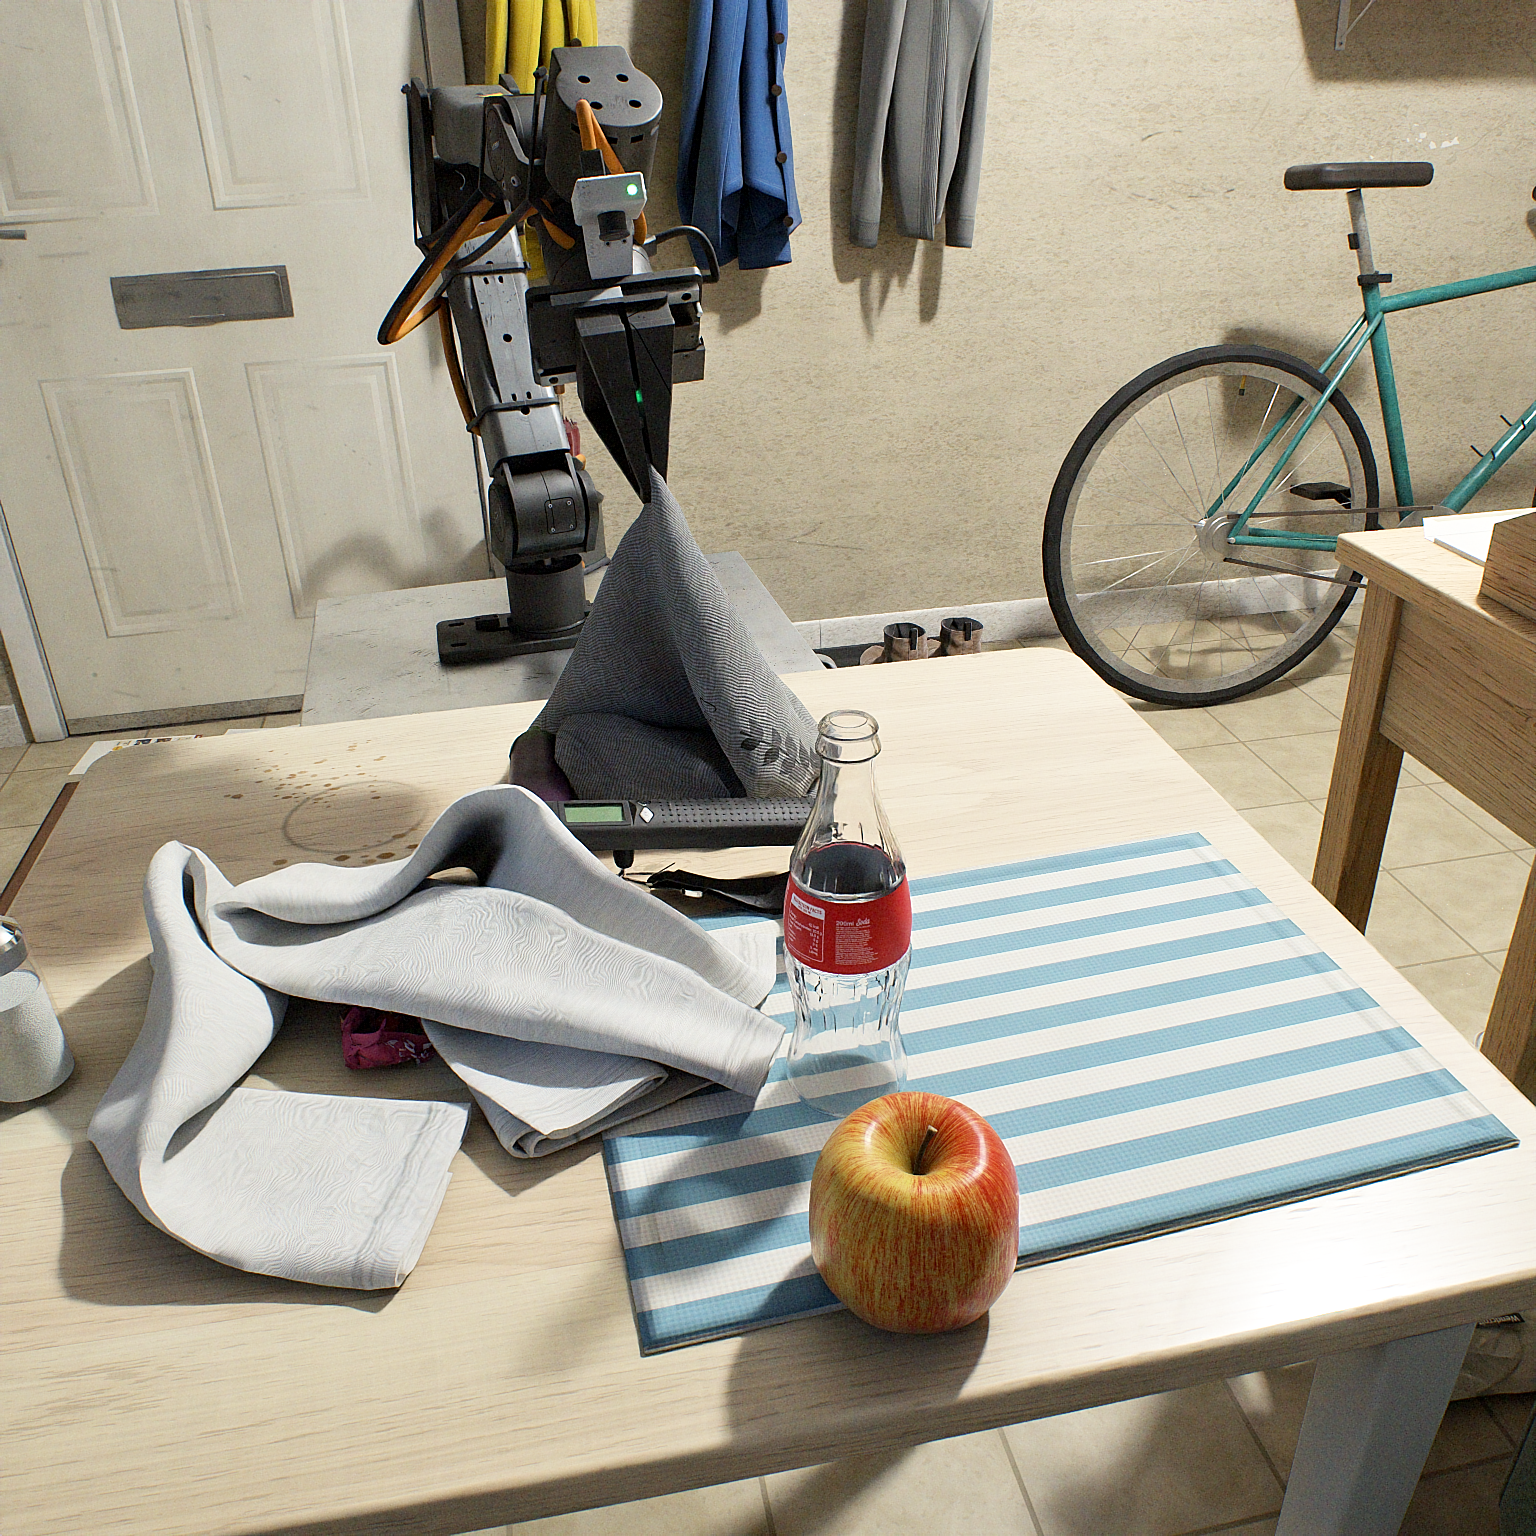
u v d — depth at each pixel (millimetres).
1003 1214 433
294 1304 476
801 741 777
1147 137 2491
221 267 2287
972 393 2656
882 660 2620
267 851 763
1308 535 2541
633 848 678
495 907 607
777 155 2209
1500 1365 1236
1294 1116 544
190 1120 557
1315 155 2568
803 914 511
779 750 759
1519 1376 1227
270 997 604
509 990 573
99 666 2562
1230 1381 1259
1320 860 1140
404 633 1140
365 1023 600
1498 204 2685
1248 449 2830
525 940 593
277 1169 525
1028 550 2838
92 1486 413
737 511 2674
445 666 1073
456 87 980
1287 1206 503
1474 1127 534
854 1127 454
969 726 879
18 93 2105
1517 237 2727
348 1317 471
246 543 2512
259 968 606
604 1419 432
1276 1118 543
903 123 2268
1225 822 759
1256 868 715
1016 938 662
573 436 2309
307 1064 595
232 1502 408
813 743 793
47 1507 406
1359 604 3039
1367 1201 504
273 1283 485
